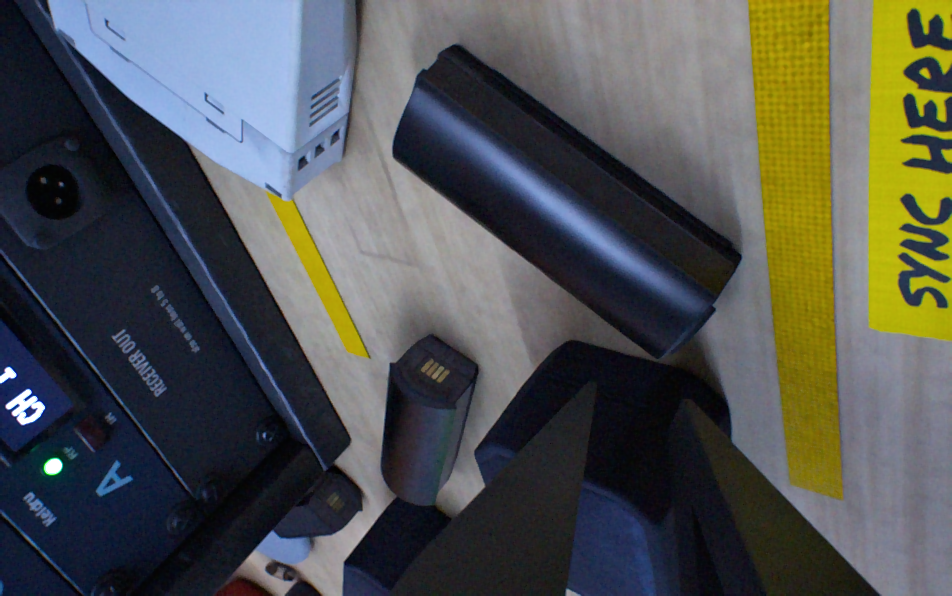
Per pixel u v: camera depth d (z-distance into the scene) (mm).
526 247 167
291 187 207
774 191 153
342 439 347
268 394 323
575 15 154
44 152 244
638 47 150
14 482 257
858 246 151
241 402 316
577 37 156
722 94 147
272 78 181
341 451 348
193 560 302
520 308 222
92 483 276
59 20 217
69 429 266
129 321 275
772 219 157
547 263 166
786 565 103
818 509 204
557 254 163
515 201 161
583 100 165
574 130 170
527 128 164
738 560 107
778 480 206
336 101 198
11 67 236
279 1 163
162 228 279
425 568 93
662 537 179
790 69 137
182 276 287
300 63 174
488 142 160
